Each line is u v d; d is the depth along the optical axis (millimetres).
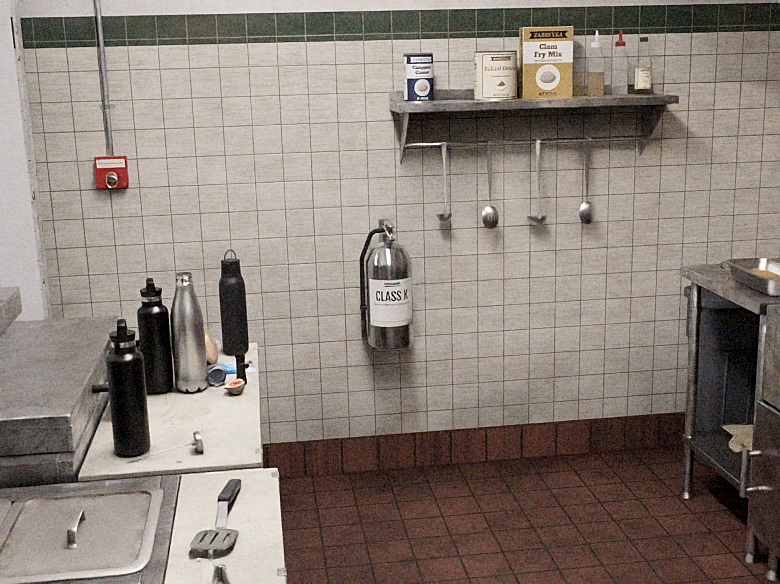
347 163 3804
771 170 4055
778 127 4017
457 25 3744
